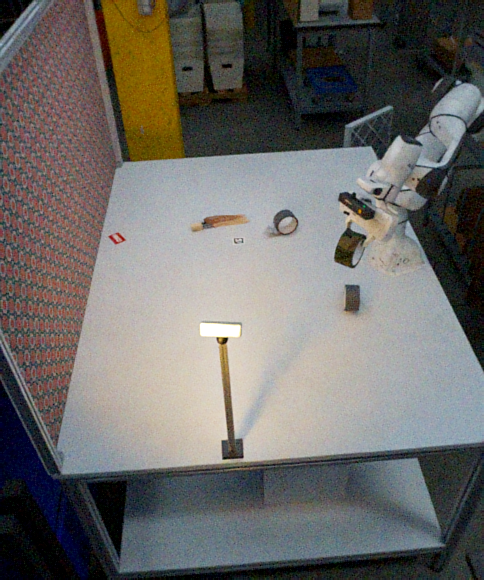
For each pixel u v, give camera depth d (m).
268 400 1.715
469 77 5.421
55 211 1.770
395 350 1.847
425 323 1.934
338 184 2.636
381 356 1.830
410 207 1.906
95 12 3.562
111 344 1.916
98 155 2.447
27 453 2.393
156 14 3.428
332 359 1.828
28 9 1.621
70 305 1.864
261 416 1.671
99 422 1.676
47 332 1.612
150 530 2.122
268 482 2.074
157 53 3.581
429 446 1.572
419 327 1.921
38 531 1.582
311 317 1.978
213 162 2.838
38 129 1.653
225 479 2.272
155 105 3.804
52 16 1.868
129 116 3.838
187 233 2.385
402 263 2.137
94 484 2.228
